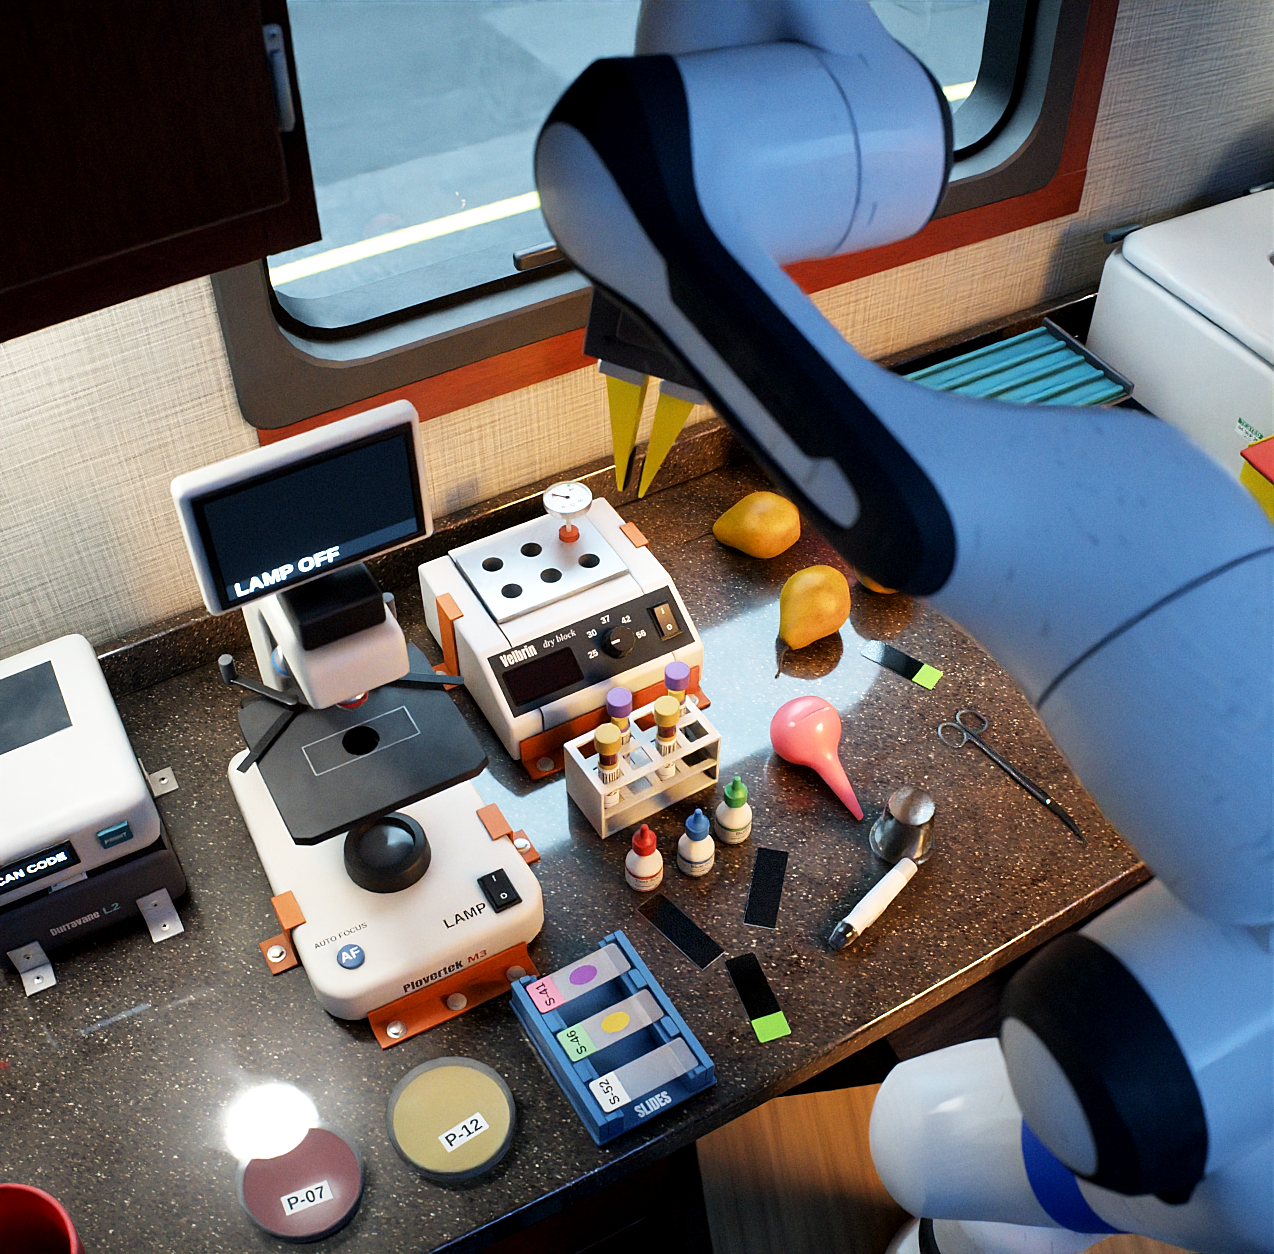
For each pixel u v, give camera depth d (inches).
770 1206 42.80
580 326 49.53
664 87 20.46
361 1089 38.72
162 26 22.95
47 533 44.09
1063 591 18.06
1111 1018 18.31
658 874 42.98
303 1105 38.34
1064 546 17.98
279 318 44.86
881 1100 31.09
